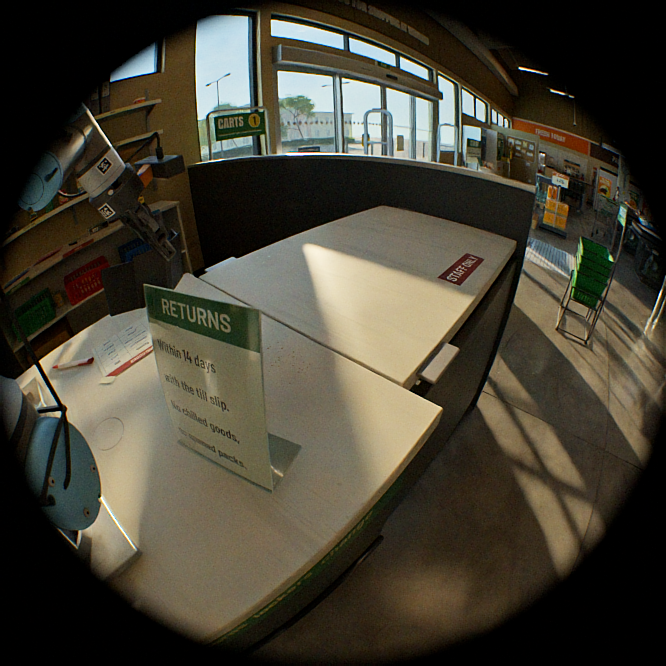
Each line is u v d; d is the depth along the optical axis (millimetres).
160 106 1694
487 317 770
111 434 358
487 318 776
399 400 415
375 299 628
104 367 477
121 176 278
